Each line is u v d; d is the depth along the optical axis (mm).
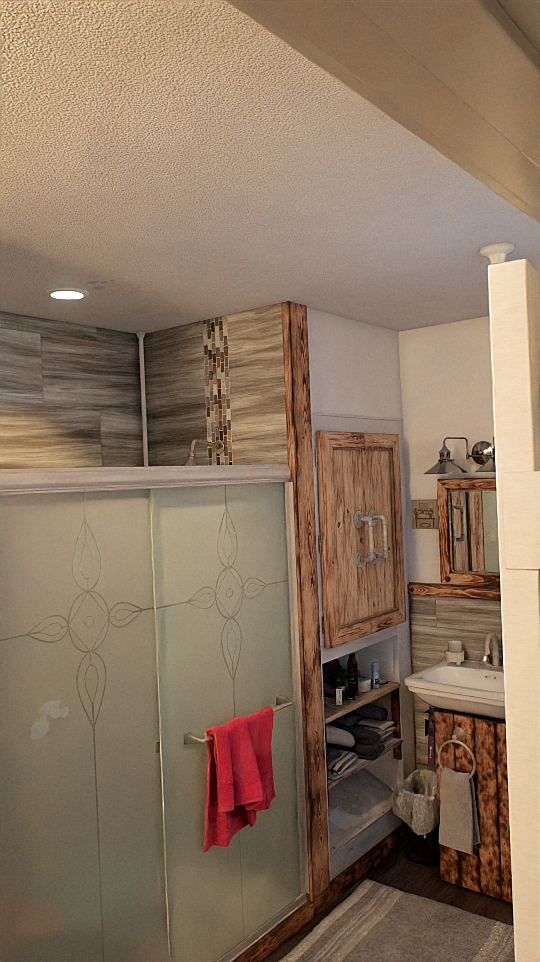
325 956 2842
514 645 680
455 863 3301
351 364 3502
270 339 3157
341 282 2834
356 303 3191
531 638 672
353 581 3401
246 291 2912
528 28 326
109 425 3493
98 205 1955
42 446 3204
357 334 3552
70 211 1989
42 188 1829
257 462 3221
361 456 3487
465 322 3636
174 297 2960
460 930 2968
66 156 1657
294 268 2619
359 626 3401
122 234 2189
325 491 3221
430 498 3780
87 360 3405
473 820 3210
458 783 3198
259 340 3195
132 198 1917
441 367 3722
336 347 3406
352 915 3090
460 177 1866
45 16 1161
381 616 3556
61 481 2225
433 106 392
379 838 3568
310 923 3074
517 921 684
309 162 1741
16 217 2017
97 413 3440
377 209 2068
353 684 3553
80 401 3368
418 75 361
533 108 376
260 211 2047
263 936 2877
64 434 3295
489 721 3184
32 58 1273
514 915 685
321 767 3176
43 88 1370
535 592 669
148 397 3646
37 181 1786
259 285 2830
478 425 3609
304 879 3117
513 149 449
